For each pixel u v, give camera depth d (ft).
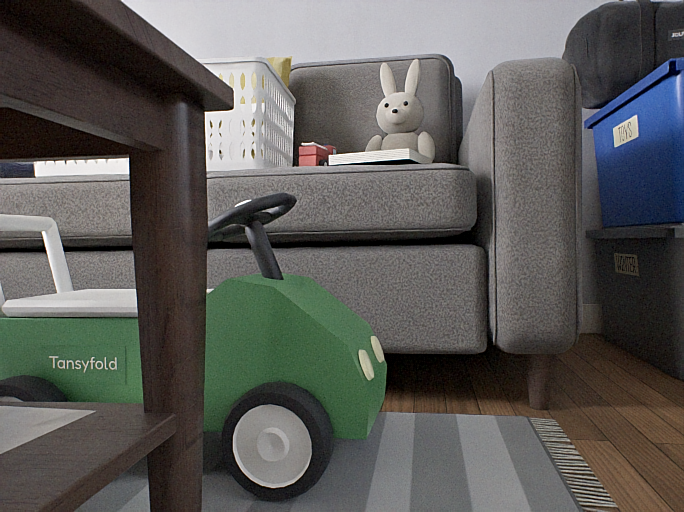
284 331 2.232
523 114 2.992
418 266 3.158
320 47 6.103
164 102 1.655
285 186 3.163
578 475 2.317
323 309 2.419
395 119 4.541
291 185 3.158
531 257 3.002
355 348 2.275
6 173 4.204
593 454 2.568
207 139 3.629
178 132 1.651
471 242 3.733
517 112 2.996
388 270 3.184
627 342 4.735
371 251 3.206
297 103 5.313
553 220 2.981
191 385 1.718
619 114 4.656
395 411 3.234
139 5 6.403
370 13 6.013
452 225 3.050
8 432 1.562
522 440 2.693
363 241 3.419
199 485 1.797
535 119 2.983
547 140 2.976
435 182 3.037
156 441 1.573
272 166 3.898
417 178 3.053
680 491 2.202
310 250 3.269
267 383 2.173
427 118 5.075
